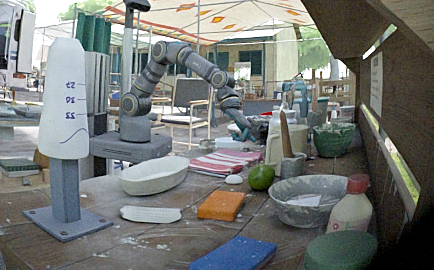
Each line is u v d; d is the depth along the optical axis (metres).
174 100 4.101
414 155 0.207
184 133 5.753
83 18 3.541
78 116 0.400
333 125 0.867
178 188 0.598
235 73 9.645
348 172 0.578
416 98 0.240
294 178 0.482
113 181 0.615
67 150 0.371
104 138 1.153
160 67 1.177
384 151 0.417
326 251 0.146
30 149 3.267
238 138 0.811
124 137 1.134
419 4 0.132
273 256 0.268
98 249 0.295
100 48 3.731
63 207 0.355
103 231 0.356
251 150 0.976
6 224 0.298
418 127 0.214
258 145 1.008
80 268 0.236
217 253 0.274
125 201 0.498
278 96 5.100
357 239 0.149
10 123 1.506
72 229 0.332
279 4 8.258
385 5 0.145
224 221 0.414
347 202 0.242
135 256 0.289
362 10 0.401
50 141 0.369
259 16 10.704
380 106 0.526
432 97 0.183
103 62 1.331
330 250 0.146
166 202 0.509
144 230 0.376
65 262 0.242
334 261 0.127
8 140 3.444
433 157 0.109
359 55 1.294
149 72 1.177
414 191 1.431
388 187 0.293
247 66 9.492
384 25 0.520
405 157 0.243
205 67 0.993
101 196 0.509
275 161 0.667
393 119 0.363
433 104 0.178
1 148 2.979
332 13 0.426
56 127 0.377
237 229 0.378
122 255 0.288
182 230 0.382
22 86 7.575
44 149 0.368
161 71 1.181
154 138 1.243
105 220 0.382
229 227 0.388
